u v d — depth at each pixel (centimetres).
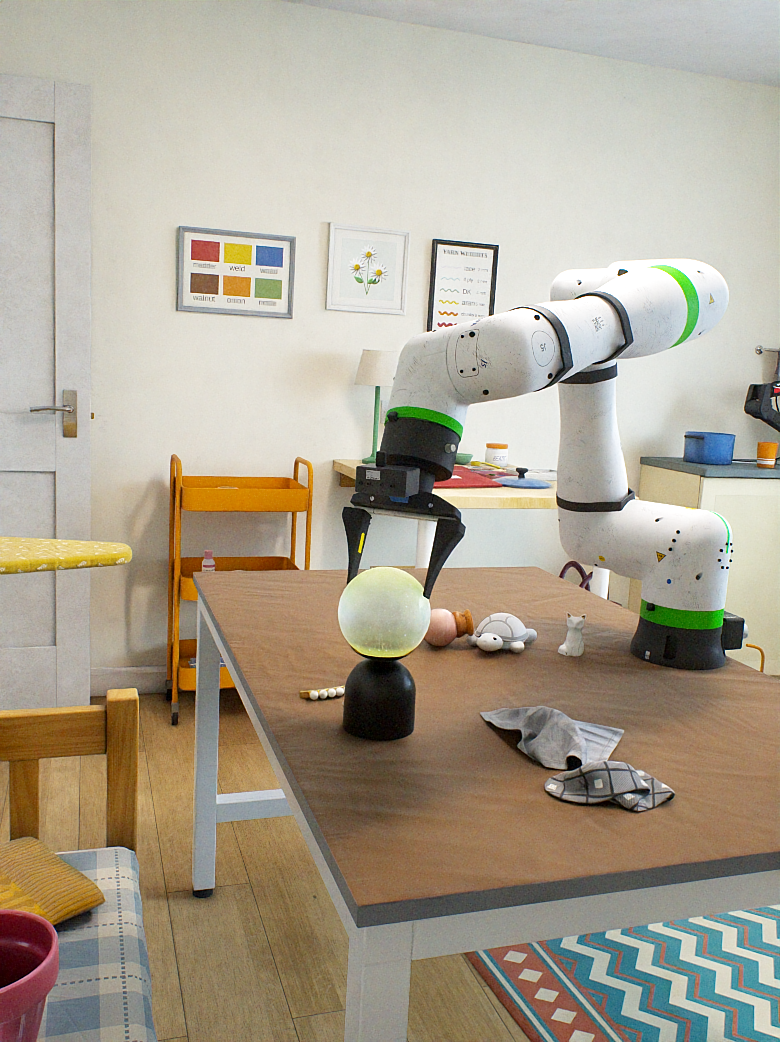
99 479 321.6
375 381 324.0
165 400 324.0
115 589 329.3
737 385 394.0
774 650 367.2
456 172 342.3
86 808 249.2
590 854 90.8
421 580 206.7
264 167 321.4
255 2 312.0
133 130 307.0
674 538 151.4
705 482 344.8
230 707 327.7
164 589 334.5
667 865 89.7
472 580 209.4
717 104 369.9
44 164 284.3
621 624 178.1
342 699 129.8
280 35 316.1
